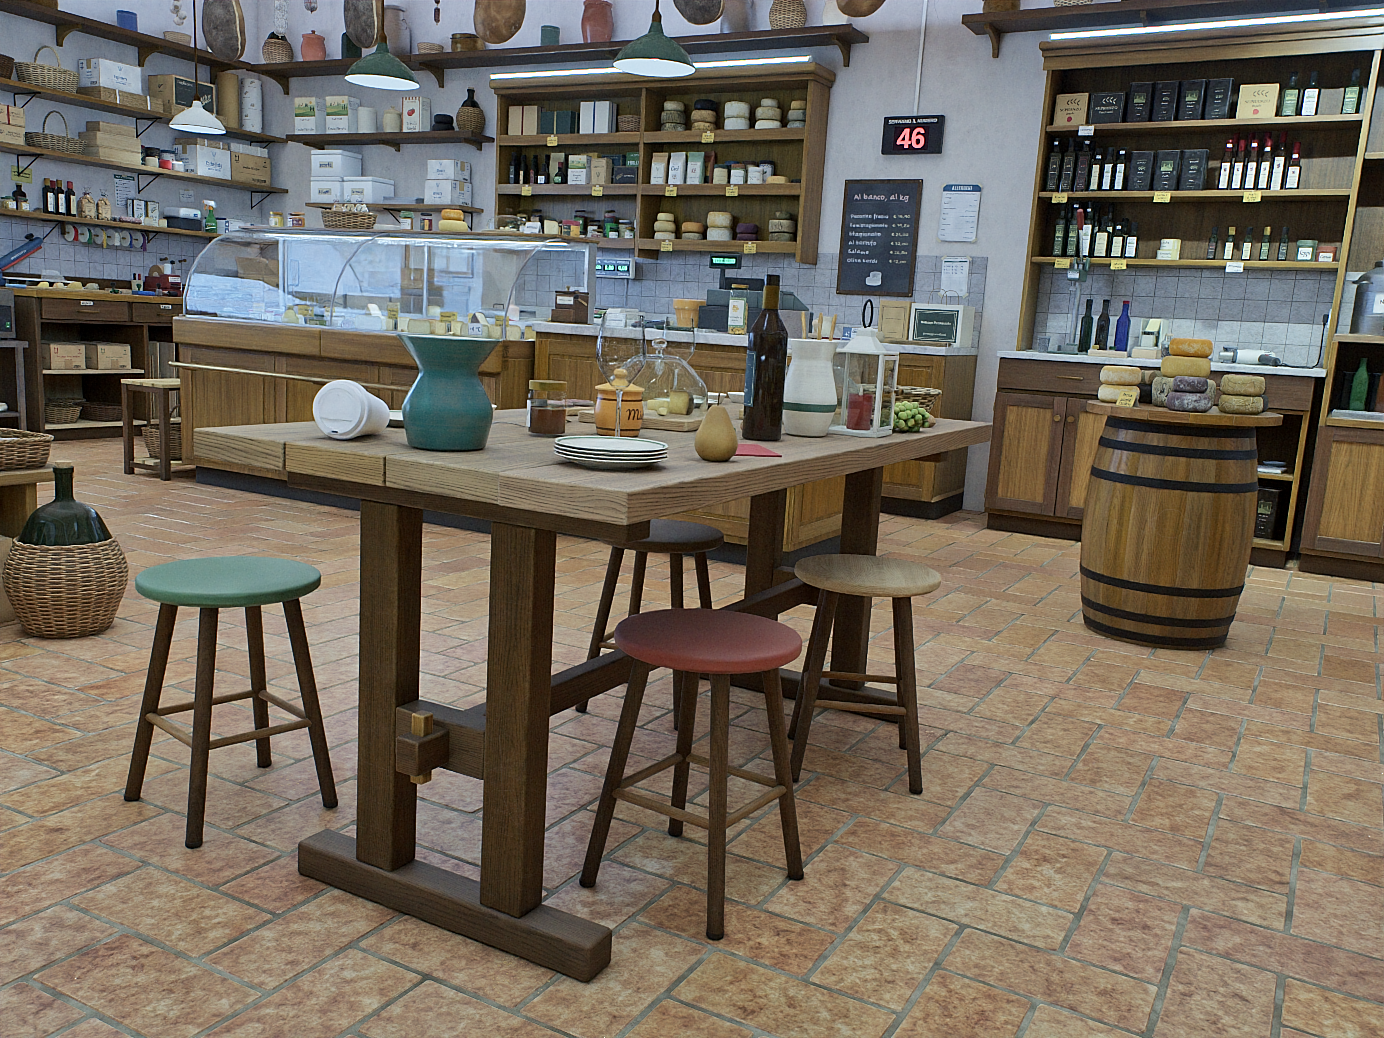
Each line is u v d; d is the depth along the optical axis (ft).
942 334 20.436
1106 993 5.891
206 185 28.160
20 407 22.859
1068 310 20.328
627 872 6.829
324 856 6.471
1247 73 18.610
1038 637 12.731
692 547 9.100
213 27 21.647
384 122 26.545
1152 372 13.292
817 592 9.895
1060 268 20.309
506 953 5.911
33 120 24.479
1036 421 18.874
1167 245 19.049
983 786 8.463
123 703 9.136
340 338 17.237
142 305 24.642
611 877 6.758
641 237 23.507
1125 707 10.481
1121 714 10.278
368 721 6.204
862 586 7.977
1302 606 15.121
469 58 24.889
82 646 10.501
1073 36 18.720
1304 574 17.271
